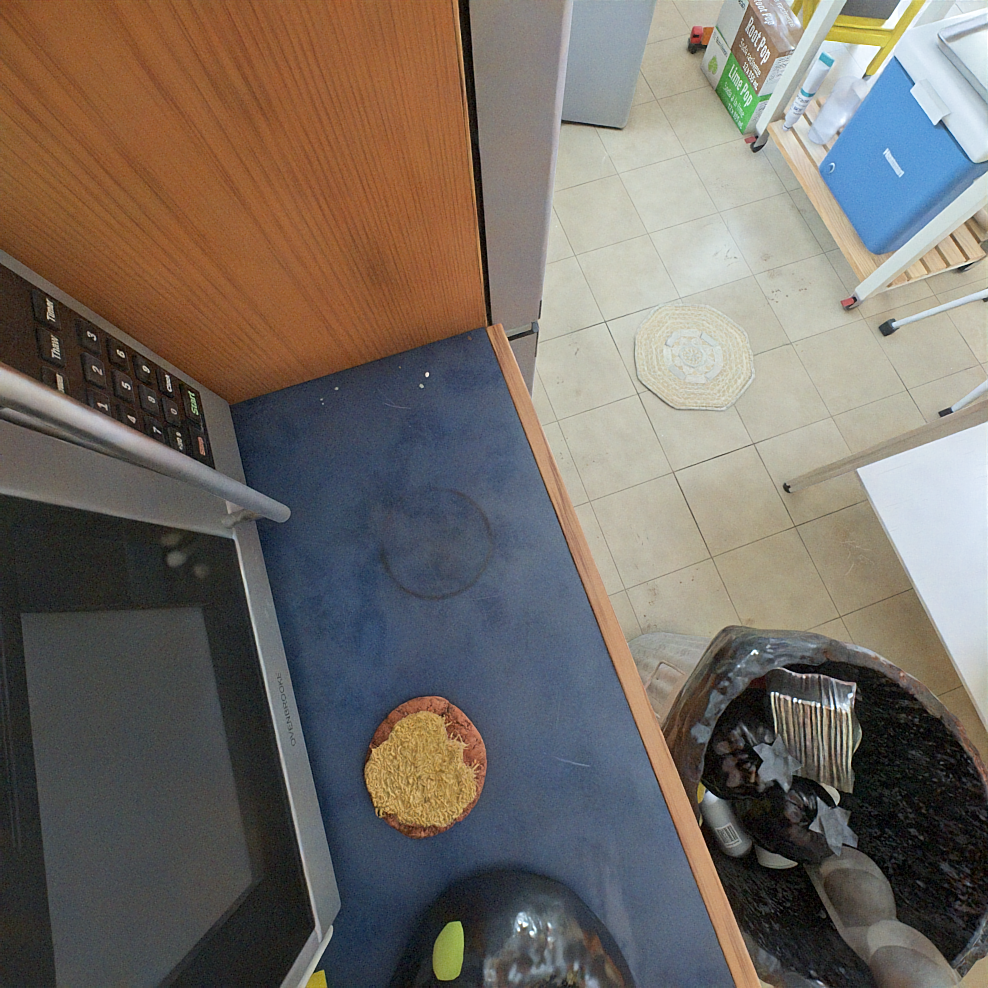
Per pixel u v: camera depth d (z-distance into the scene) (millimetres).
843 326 1443
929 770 609
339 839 307
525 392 385
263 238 249
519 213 338
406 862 304
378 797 296
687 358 1410
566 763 319
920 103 1094
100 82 168
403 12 179
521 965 244
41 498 181
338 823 309
